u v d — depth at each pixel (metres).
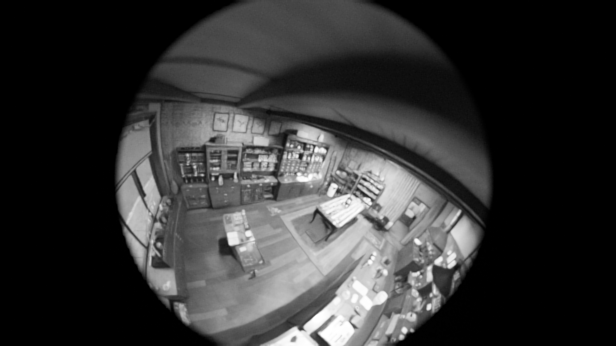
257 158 3.144
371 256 1.749
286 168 3.758
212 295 0.896
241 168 2.786
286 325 0.746
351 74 0.166
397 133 0.552
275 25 0.092
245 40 0.135
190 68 0.215
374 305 1.299
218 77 0.412
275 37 0.132
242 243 1.568
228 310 0.801
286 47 0.173
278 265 2.014
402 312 0.648
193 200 2.124
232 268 1.558
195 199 2.149
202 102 1.486
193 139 1.759
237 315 0.790
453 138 0.067
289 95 0.341
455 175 0.359
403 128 0.178
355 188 5.175
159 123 0.970
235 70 0.335
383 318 0.879
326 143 4.254
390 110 0.141
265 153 3.049
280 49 0.184
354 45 0.114
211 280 1.130
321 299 1.265
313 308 1.030
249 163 2.984
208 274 1.195
